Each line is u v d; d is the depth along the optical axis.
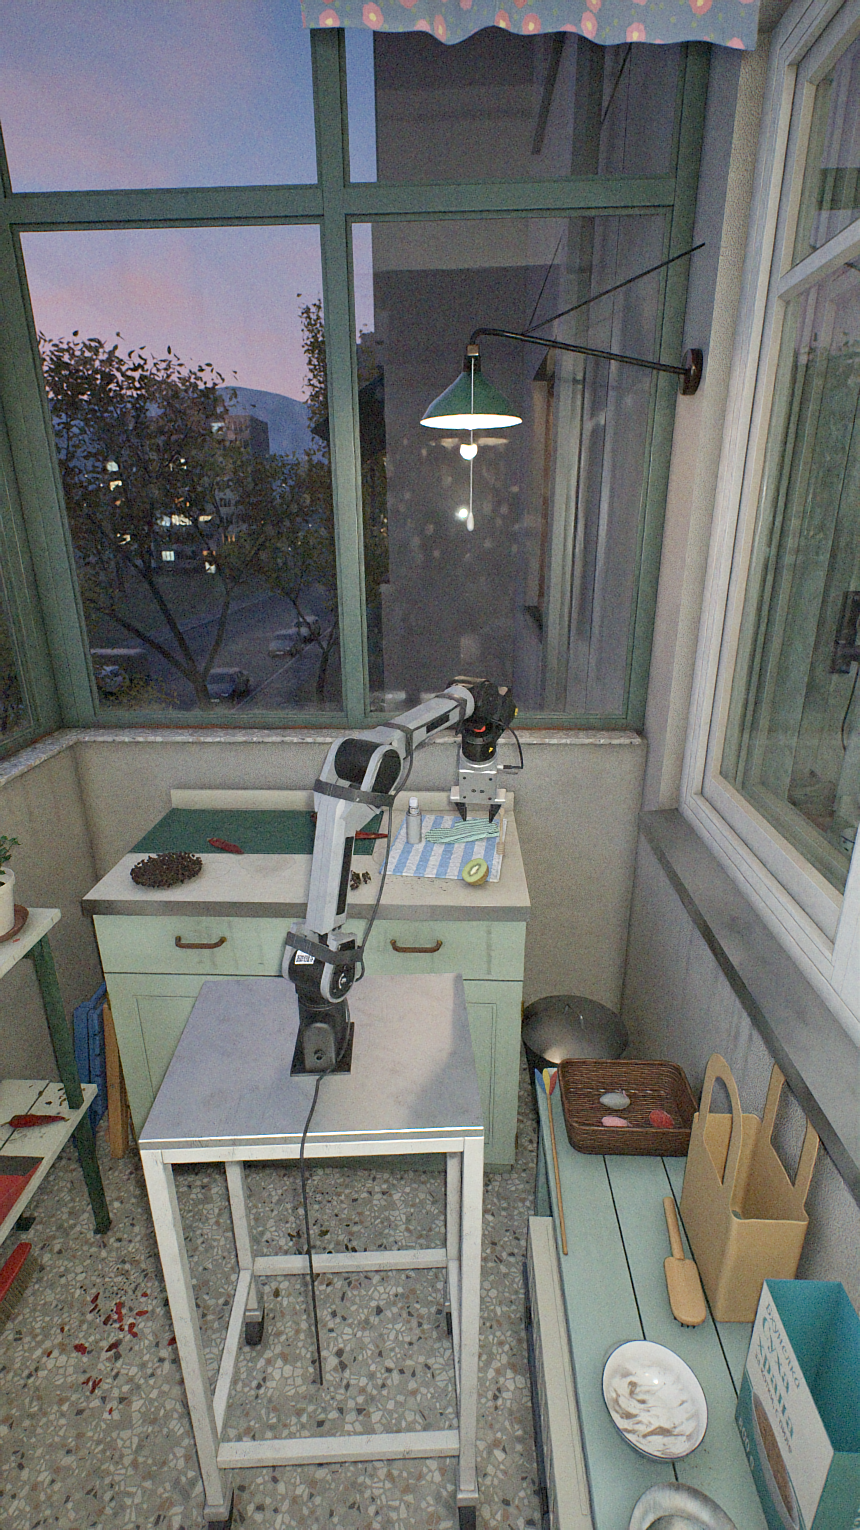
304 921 0.958
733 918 1.233
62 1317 1.432
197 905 1.423
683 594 1.525
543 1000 1.944
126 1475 1.194
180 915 1.433
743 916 1.235
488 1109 1.592
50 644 1.824
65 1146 1.825
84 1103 1.498
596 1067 1.381
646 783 1.800
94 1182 1.552
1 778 1.527
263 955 1.478
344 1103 0.889
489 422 1.517
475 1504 1.101
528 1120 1.892
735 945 1.160
